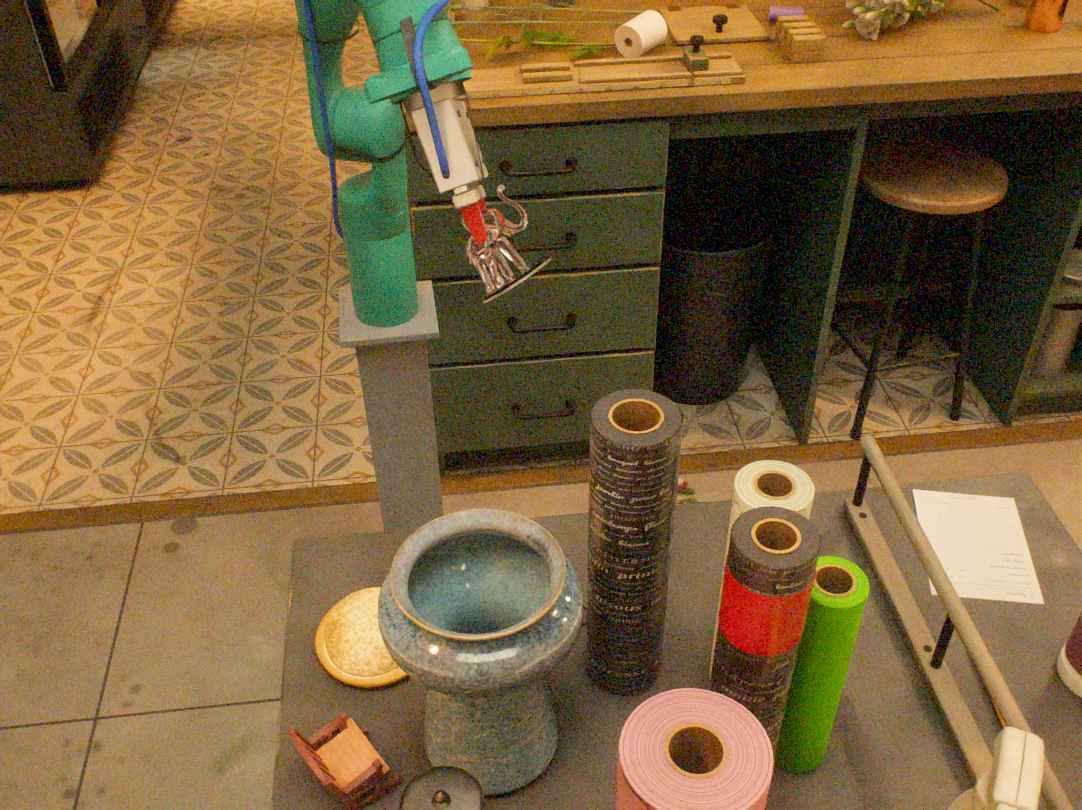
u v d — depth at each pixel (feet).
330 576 3.550
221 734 6.432
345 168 12.043
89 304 9.990
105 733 6.444
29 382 9.089
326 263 10.505
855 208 9.199
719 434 8.495
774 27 7.148
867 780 2.960
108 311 9.898
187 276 10.346
